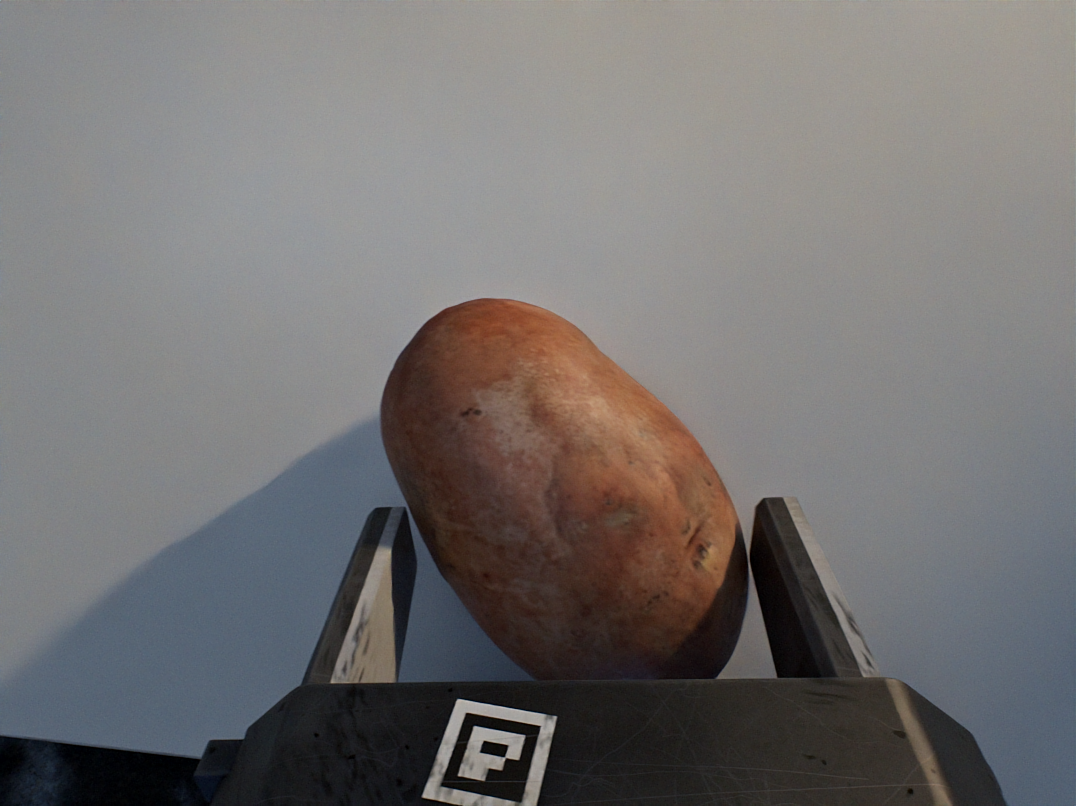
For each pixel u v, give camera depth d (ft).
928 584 0.693
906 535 0.693
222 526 0.702
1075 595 0.692
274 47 0.692
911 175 0.686
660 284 0.691
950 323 0.688
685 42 0.686
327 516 0.700
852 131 0.686
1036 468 0.690
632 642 0.516
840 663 0.420
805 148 0.687
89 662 0.707
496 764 0.342
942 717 0.374
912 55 0.684
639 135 0.689
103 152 0.696
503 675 0.701
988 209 0.685
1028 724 0.695
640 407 0.561
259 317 0.697
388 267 0.695
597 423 0.533
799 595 0.473
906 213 0.687
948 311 0.688
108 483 0.703
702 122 0.688
